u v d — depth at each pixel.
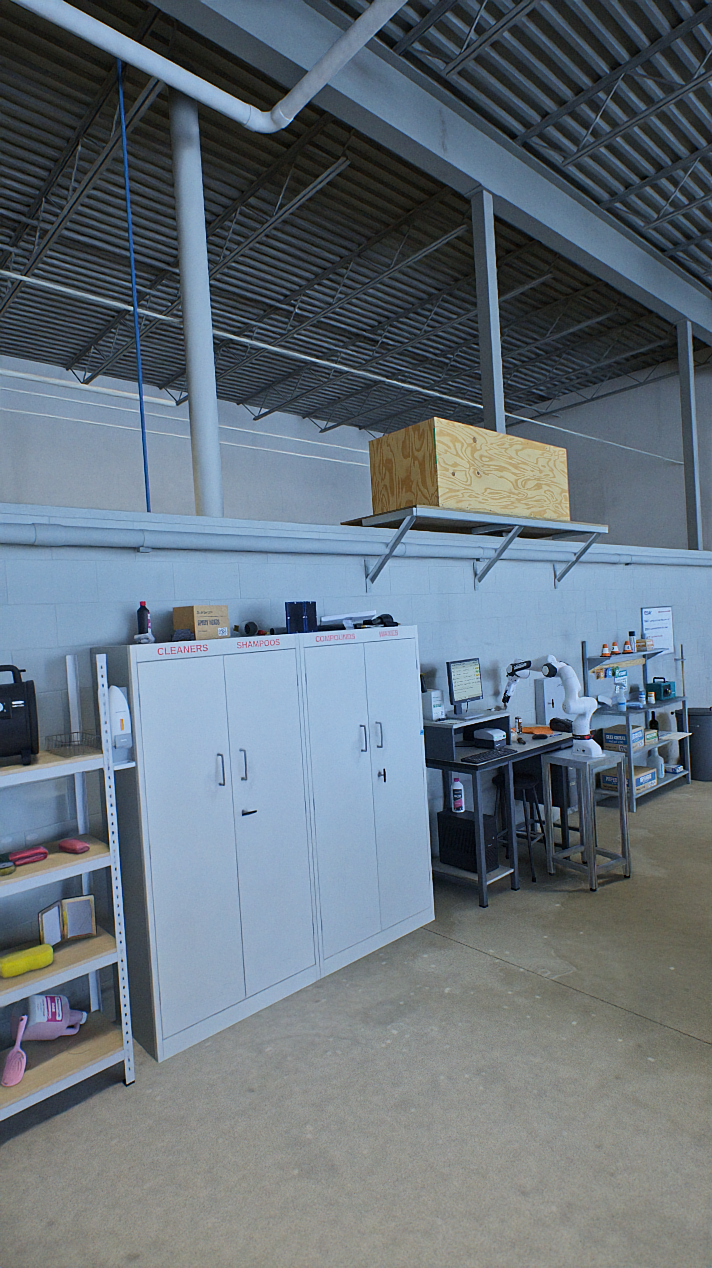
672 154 6.161
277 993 3.288
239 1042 2.979
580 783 4.797
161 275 7.606
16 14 4.394
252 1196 2.165
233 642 3.173
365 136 5.692
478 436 4.577
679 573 7.755
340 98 4.461
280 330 8.355
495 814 4.743
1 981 2.508
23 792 2.964
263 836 3.258
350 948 3.614
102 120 5.288
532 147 5.953
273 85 5.071
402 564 4.635
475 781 4.183
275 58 4.117
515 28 4.732
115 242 6.928
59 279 7.568
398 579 4.604
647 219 6.478
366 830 3.716
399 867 3.883
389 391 11.982
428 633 4.798
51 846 2.833
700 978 3.259
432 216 6.819
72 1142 2.446
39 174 5.853
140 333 8.058
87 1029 2.862
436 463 4.281
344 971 3.532
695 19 4.692
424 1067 2.736
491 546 5.331
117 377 10.516
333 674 3.584
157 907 2.883
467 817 4.433
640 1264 1.862
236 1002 3.132
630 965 3.416
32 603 3.010
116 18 4.426
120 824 3.023
